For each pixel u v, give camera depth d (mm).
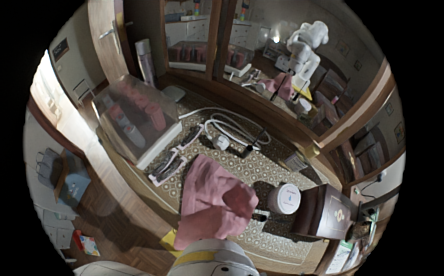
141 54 252
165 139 264
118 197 778
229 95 382
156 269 511
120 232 620
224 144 274
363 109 121
